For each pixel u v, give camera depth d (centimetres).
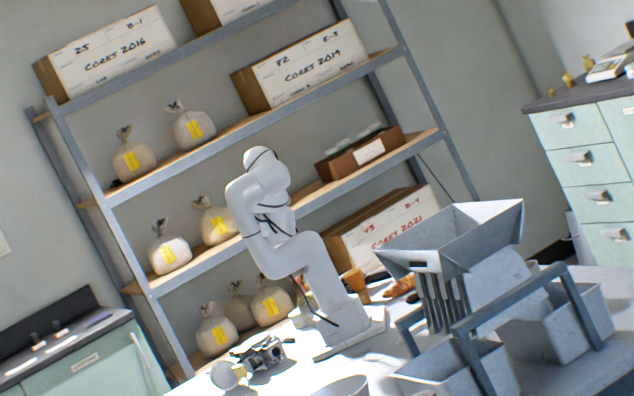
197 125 577.9
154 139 608.7
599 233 566.6
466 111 665.3
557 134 558.3
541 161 679.1
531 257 674.4
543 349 271.4
